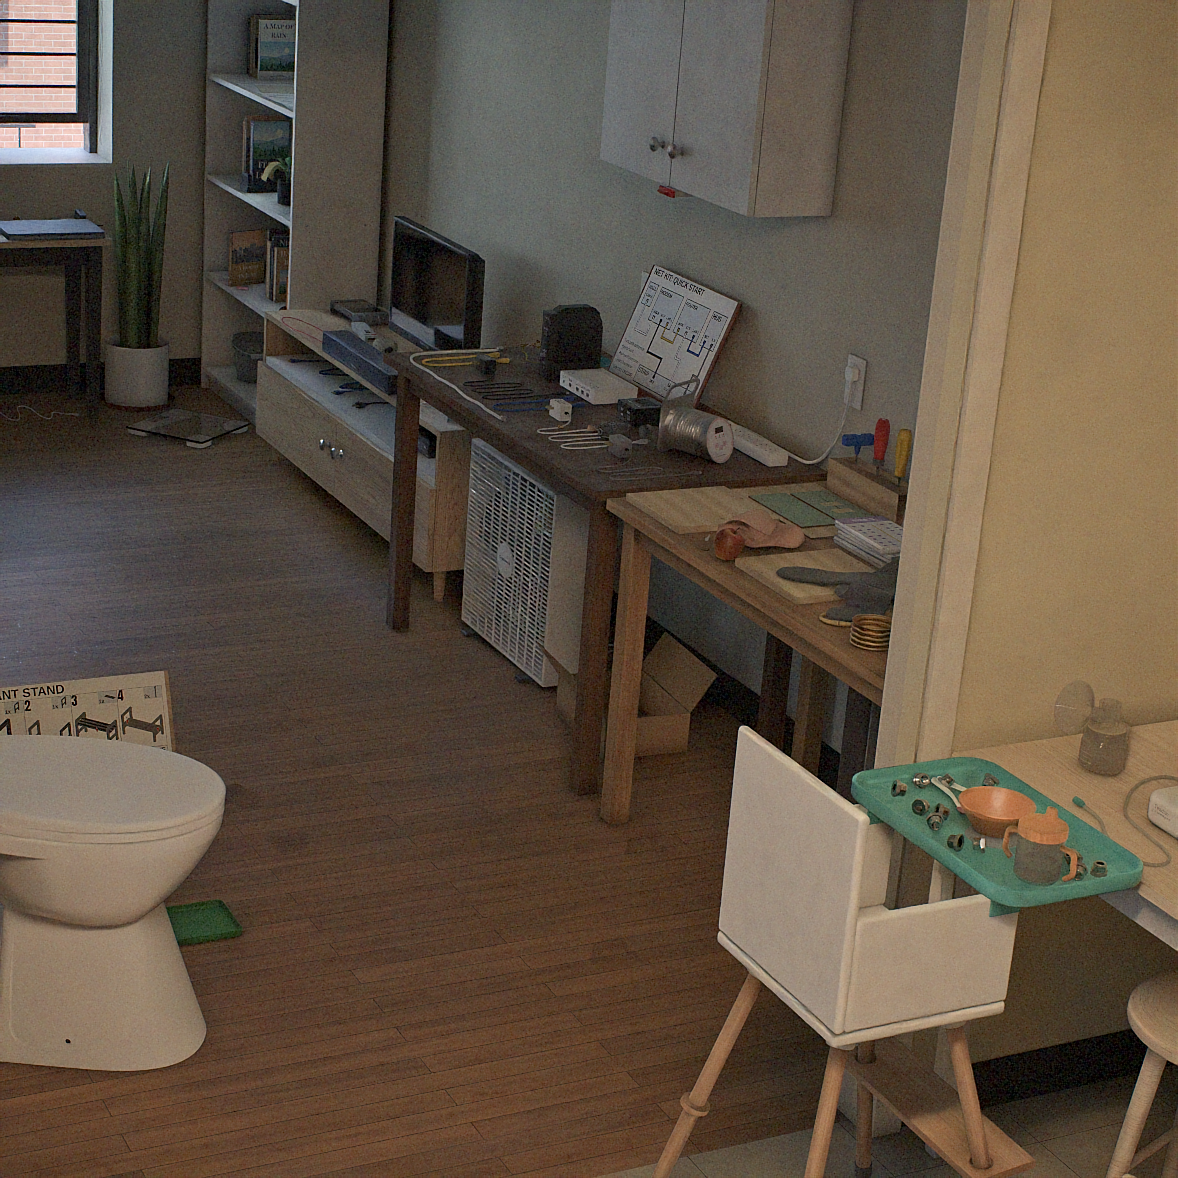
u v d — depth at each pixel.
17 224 7.800
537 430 5.536
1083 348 3.791
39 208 8.058
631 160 5.683
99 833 3.975
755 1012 4.533
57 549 6.742
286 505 7.277
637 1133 4.105
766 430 5.666
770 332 5.610
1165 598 4.055
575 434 5.528
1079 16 3.574
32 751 4.205
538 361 6.172
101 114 8.178
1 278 8.078
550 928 4.794
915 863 3.976
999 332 3.686
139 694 5.151
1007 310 3.679
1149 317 3.832
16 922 4.122
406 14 7.361
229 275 8.149
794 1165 4.046
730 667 5.922
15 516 6.990
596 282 6.382
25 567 6.582
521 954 4.682
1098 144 3.670
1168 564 4.031
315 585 6.616
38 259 7.749
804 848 3.380
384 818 5.225
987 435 3.743
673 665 5.816
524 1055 4.322
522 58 6.662
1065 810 3.639
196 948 4.609
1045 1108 4.280
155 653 6.047
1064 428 3.828
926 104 4.973
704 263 5.858
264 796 5.287
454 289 6.719
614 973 4.637
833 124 5.254
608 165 6.261
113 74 8.021
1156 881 3.489
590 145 6.342
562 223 6.532
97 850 3.982
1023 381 3.758
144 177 8.049
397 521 6.233
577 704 5.369
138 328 8.121
